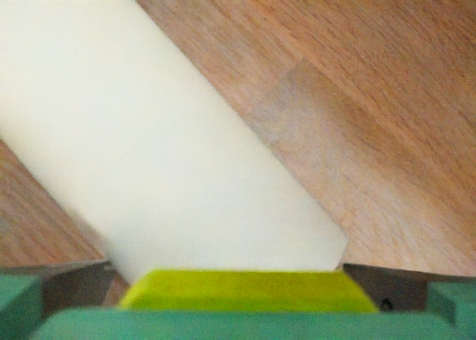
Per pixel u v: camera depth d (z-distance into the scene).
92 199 0.129
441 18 0.268
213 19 0.252
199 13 0.252
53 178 0.134
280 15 0.257
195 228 0.124
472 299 0.081
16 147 0.139
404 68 0.260
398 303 0.104
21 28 0.127
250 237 0.125
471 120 0.260
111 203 0.127
